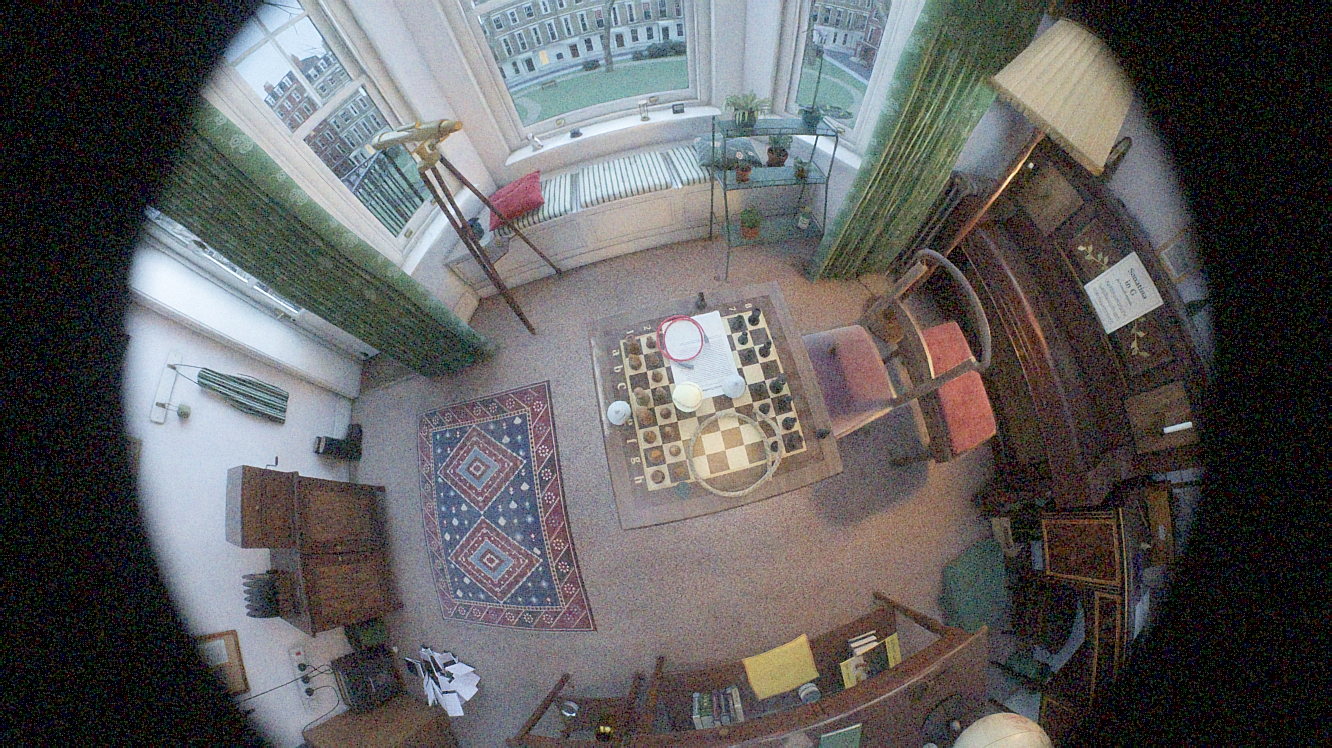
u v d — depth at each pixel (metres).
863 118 1.058
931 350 1.005
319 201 0.643
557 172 1.641
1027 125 0.568
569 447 1.530
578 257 1.815
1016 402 1.027
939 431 0.945
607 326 0.927
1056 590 0.550
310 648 0.611
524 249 1.637
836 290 1.697
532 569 1.320
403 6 0.425
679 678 0.950
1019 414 1.007
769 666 0.933
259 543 0.488
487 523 1.411
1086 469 0.475
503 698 1.020
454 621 1.201
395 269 0.913
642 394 0.768
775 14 0.800
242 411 0.725
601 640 1.177
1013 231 0.825
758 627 1.148
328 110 0.498
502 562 1.335
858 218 1.218
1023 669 0.544
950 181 0.950
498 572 1.315
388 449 1.601
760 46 1.014
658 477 0.726
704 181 1.468
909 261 1.480
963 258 1.248
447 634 1.169
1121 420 0.384
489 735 0.890
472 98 1.028
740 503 0.735
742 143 1.369
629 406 0.842
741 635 1.142
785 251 1.813
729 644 1.130
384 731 0.540
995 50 0.295
